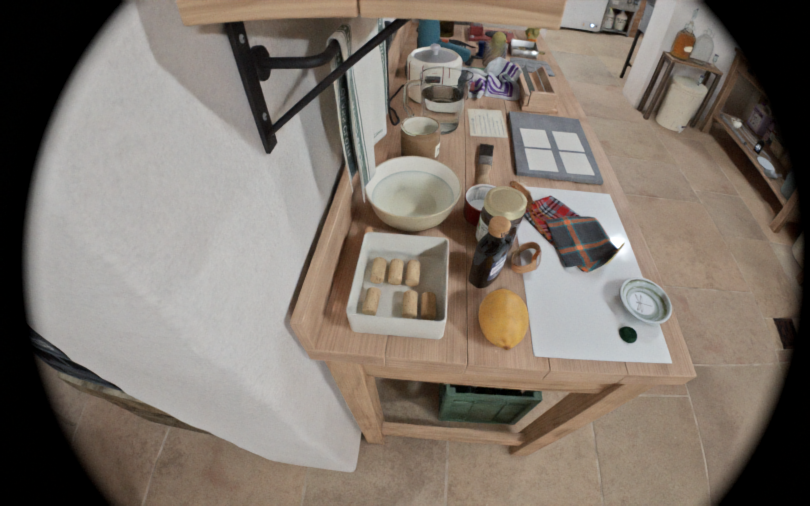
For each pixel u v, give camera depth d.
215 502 1.082
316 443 0.700
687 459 1.172
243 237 0.351
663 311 0.553
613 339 0.536
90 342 0.331
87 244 0.183
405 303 0.547
